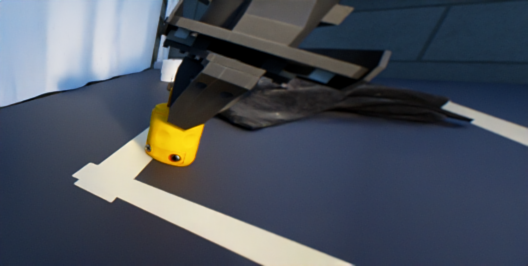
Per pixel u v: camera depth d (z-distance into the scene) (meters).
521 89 0.412
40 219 0.134
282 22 0.108
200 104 0.148
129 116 0.317
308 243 0.114
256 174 0.173
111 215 0.135
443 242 0.112
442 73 0.825
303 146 0.216
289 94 0.308
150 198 0.149
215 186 0.160
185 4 1.314
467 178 0.162
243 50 0.149
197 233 0.121
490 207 0.134
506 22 0.731
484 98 0.361
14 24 0.368
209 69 0.126
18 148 0.227
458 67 0.802
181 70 0.163
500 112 0.295
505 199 0.140
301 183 0.161
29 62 0.417
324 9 0.121
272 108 0.306
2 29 0.351
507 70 0.746
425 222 0.124
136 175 0.175
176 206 0.141
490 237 0.114
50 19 0.444
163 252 0.111
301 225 0.125
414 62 0.858
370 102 0.282
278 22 0.108
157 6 0.818
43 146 0.230
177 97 0.169
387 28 0.881
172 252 0.111
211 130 0.260
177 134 0.178
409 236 0.116
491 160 0.184
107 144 0.231
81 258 0.109
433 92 0.407
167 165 0.189
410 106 0.272
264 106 0.308
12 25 0.365
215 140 0.234
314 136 0.237
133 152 0.212
